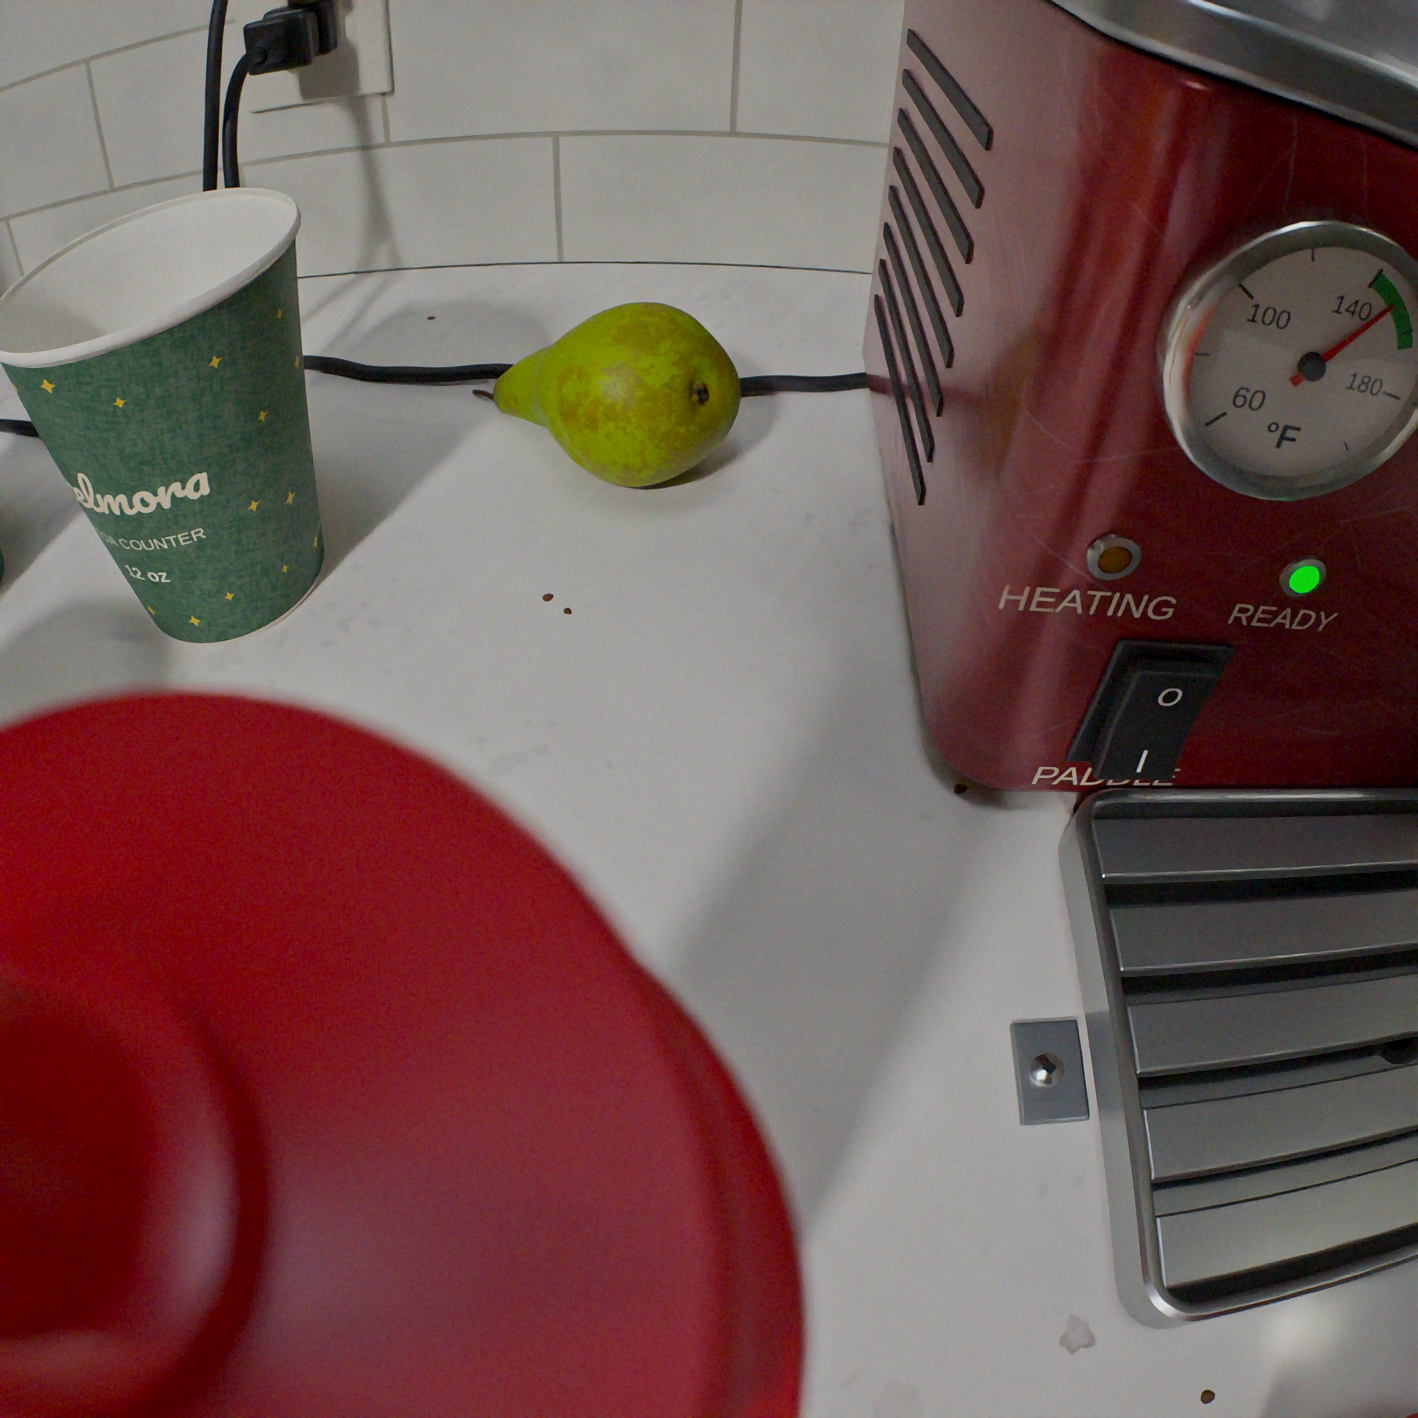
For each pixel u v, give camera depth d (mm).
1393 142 107
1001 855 235
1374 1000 187
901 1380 156
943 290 225
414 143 374
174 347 188
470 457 326
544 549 297
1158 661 194
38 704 251
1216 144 113
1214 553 174
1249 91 107
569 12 330
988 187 181
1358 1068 192
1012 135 162
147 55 318
